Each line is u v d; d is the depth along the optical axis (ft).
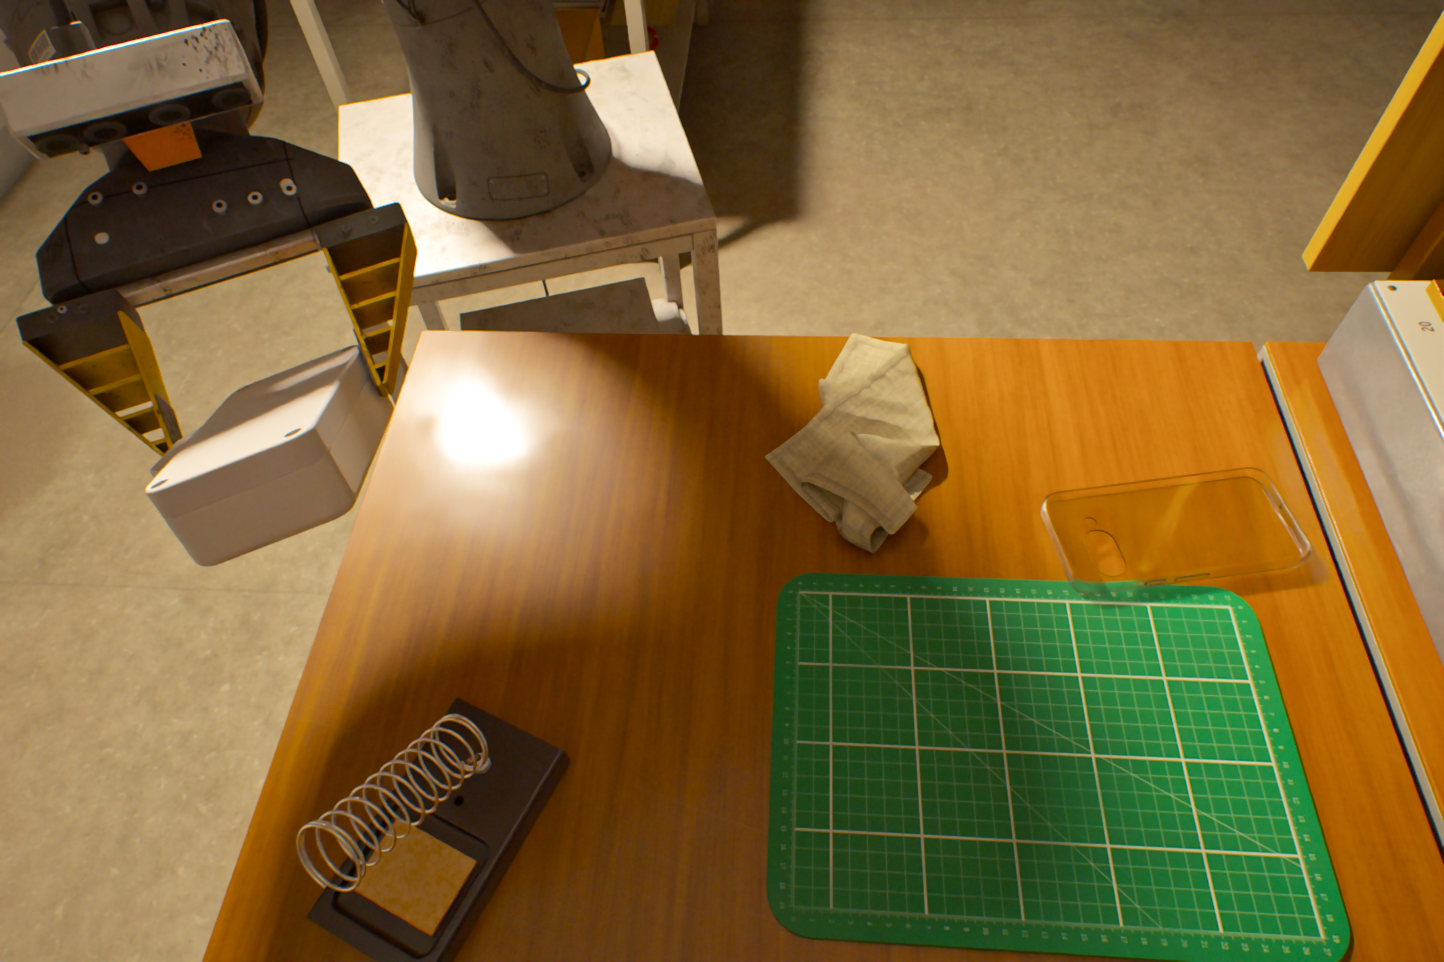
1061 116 7.371
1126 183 6.856
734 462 2.233
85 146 1.245
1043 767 1.768
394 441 2.318
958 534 2.088
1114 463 2.182
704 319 3.913
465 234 3.522
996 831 1.704
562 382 2.409
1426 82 1.886
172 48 1.223
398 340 1.410
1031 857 1.675
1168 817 1.705
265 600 5.113
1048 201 6.777
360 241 1.411
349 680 1.946
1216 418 2.246
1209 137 7.131
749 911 1.652
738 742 1.832
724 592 2.028
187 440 1.288
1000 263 6.418
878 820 1.725
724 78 7.898
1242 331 5.951
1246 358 2.353
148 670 4.897
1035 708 1.836
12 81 1.176
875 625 1.956
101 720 4.744
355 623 2.024
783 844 1.707
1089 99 7.487
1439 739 1.775
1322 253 2.240
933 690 1.867
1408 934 1.586
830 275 6.424
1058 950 1.587
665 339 2.482
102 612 5.115
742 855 1.708
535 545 2.121
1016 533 2.083
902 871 1.671
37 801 4.513
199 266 1.379
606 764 1.818
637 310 4.797
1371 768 1.749
